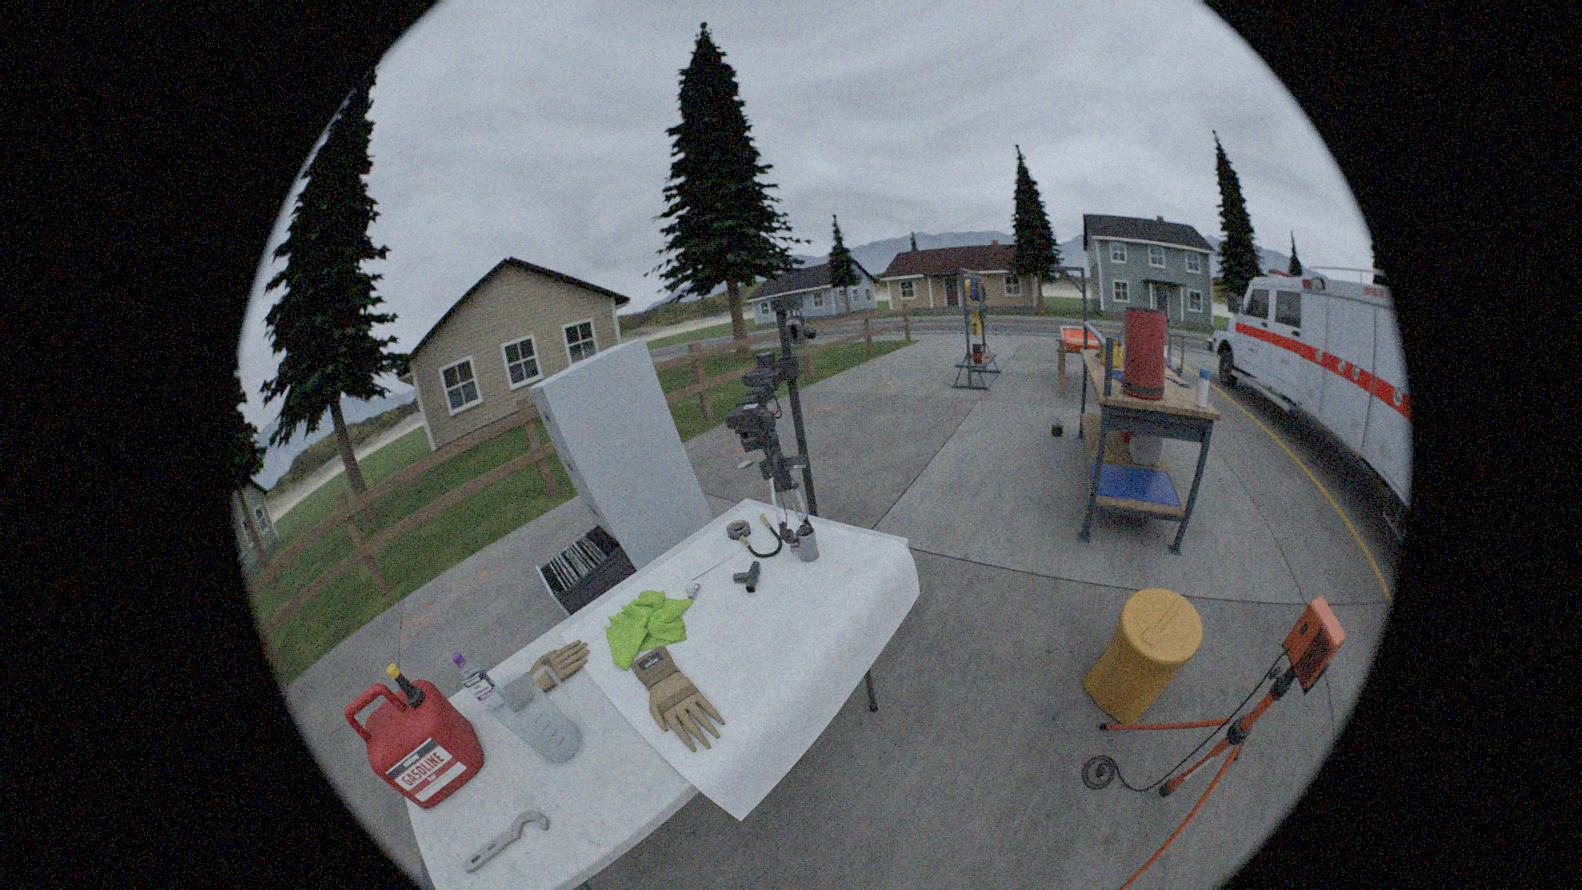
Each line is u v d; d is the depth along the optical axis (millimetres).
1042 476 2563
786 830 747
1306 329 1192
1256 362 2673
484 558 2371
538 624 1678
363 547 1492
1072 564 1660
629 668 648
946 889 467
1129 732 738
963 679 1231
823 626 734
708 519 2330
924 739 1023
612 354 1678
